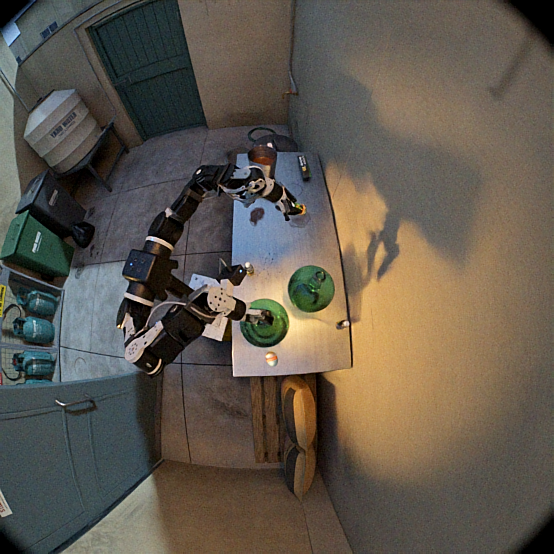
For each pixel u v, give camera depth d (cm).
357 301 80.8
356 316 81.9
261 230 100.2
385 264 57.9
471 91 13.8
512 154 12.2
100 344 164.0
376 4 17.3
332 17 41.8
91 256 190.6
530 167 9.9
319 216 102.5
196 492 95.8
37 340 135.2
